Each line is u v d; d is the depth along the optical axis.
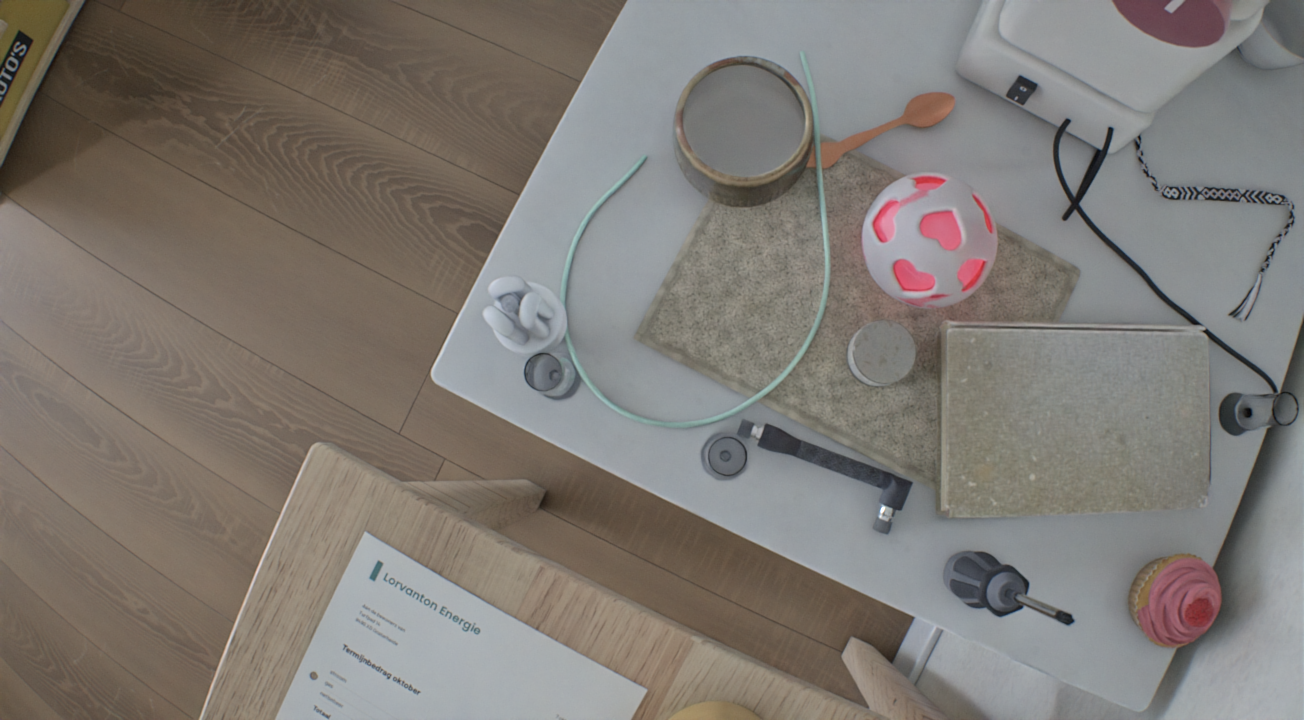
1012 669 0.961
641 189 0.668
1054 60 0.578
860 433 0.646
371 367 1.398
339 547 0.632
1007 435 0.617
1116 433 0.619
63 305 1.409
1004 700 0.938
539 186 0.668
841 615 1.359
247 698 0.620
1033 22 0.549
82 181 1.432
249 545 1.369
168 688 1.343
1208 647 0.621
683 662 0.624
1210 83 0.677
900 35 0.680
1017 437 0.617
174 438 1.386
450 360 0.656
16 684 1.336
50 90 1.452
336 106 1.441
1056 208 0.666
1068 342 0.624
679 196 0.667
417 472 1.382
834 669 1.351
